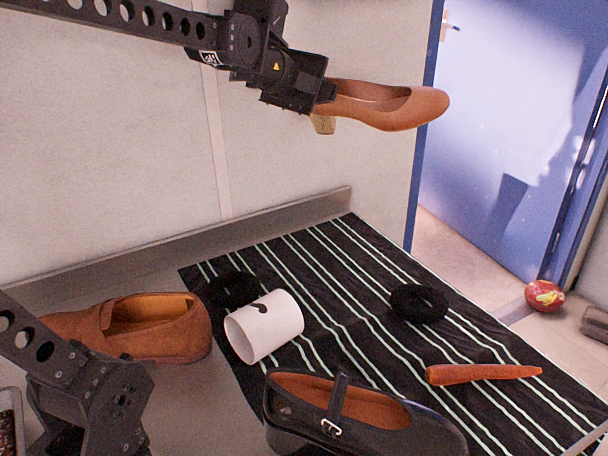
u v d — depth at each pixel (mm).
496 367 651
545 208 1904
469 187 2300
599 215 1853
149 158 791
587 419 603
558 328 1868
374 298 811
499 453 565
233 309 790
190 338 660
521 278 2121
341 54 888
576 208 1825
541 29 1727
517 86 1889
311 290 831
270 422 542
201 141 825
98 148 740
